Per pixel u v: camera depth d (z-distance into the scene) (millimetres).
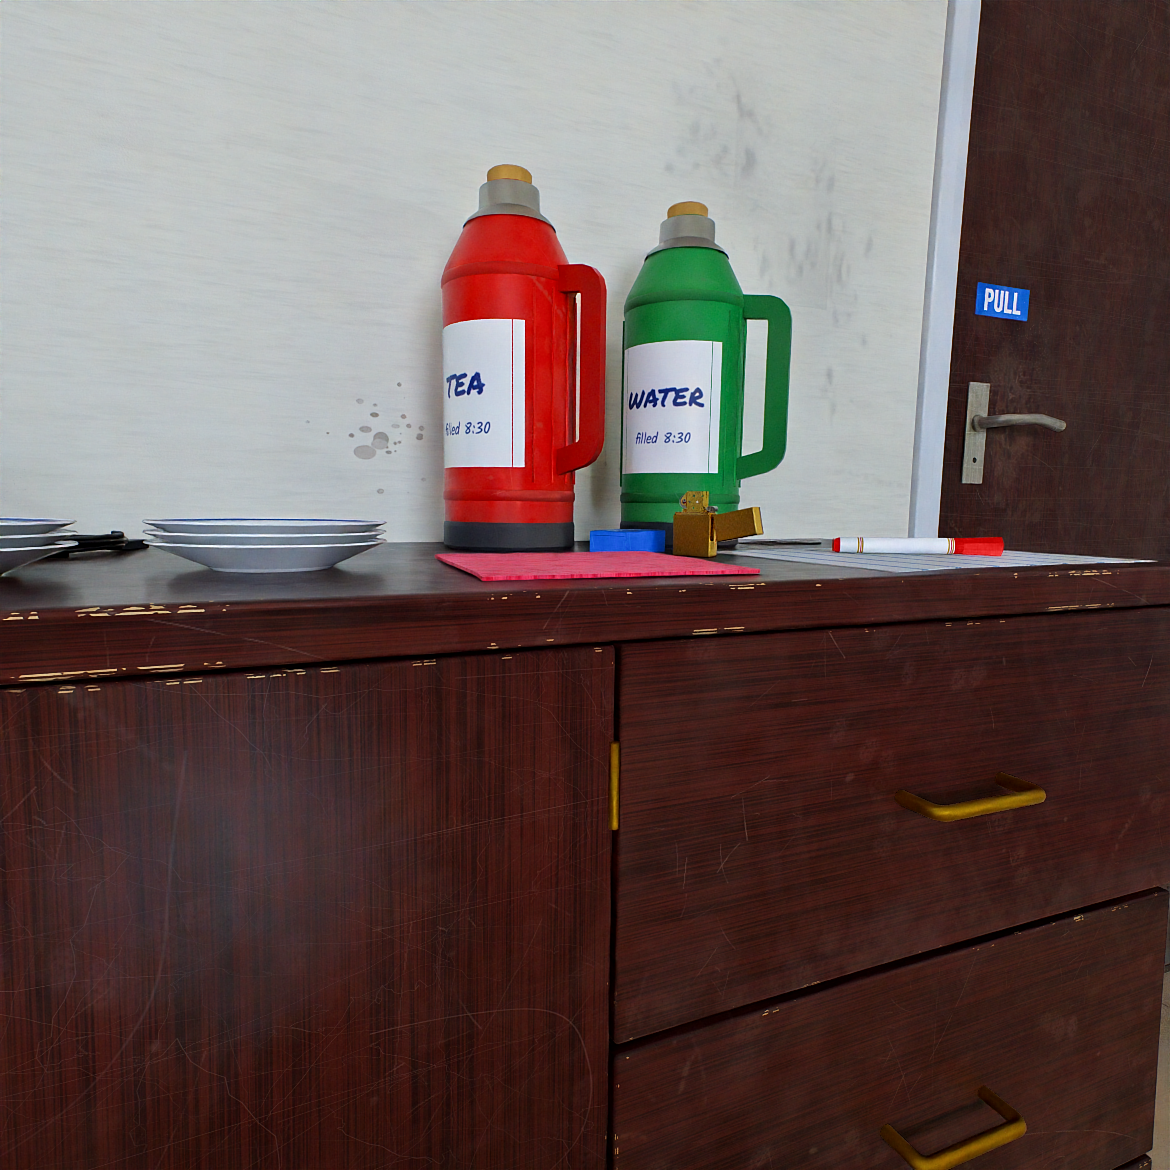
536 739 411
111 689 328
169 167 719
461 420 683
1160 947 669
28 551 387
